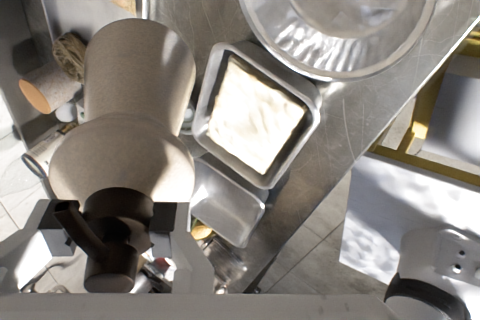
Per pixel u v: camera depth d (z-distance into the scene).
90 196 0.159
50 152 0.900
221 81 0.520
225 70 0.503
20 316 0.106
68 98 0.796
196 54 0.539
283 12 0.401
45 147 0.900
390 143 1.550
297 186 0.604
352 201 0.762
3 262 0.129
